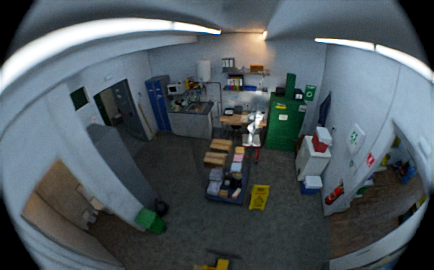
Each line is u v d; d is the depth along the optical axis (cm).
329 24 21.0
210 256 158.2
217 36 275.7
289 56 257.2
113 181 139.6
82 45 56.0
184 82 354.3
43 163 49.8
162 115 406.0
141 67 331.1
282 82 298.6
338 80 187.6
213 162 187.3
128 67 286.5
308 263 115.2
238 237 183.2
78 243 74.7
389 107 64.9
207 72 309.6
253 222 202.7
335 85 201.4
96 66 197.0
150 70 369.6
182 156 351.9
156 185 278.9
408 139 32.5
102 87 226.3
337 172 177.5
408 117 33.7
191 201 247.1
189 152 362.8
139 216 171.6
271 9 65.1
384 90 71.1
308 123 335.9
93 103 211.1
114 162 147.5
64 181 140.4
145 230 191.0
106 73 227.7
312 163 217.7
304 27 36.3
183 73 355.3
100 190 117.8
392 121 59.1
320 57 230.0
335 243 123.9
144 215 174.1
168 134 436.7
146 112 385.7
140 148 386.6
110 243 151.7
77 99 320.9
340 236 130.1
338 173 173.6
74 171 86.8
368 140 107.6
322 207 194.0
